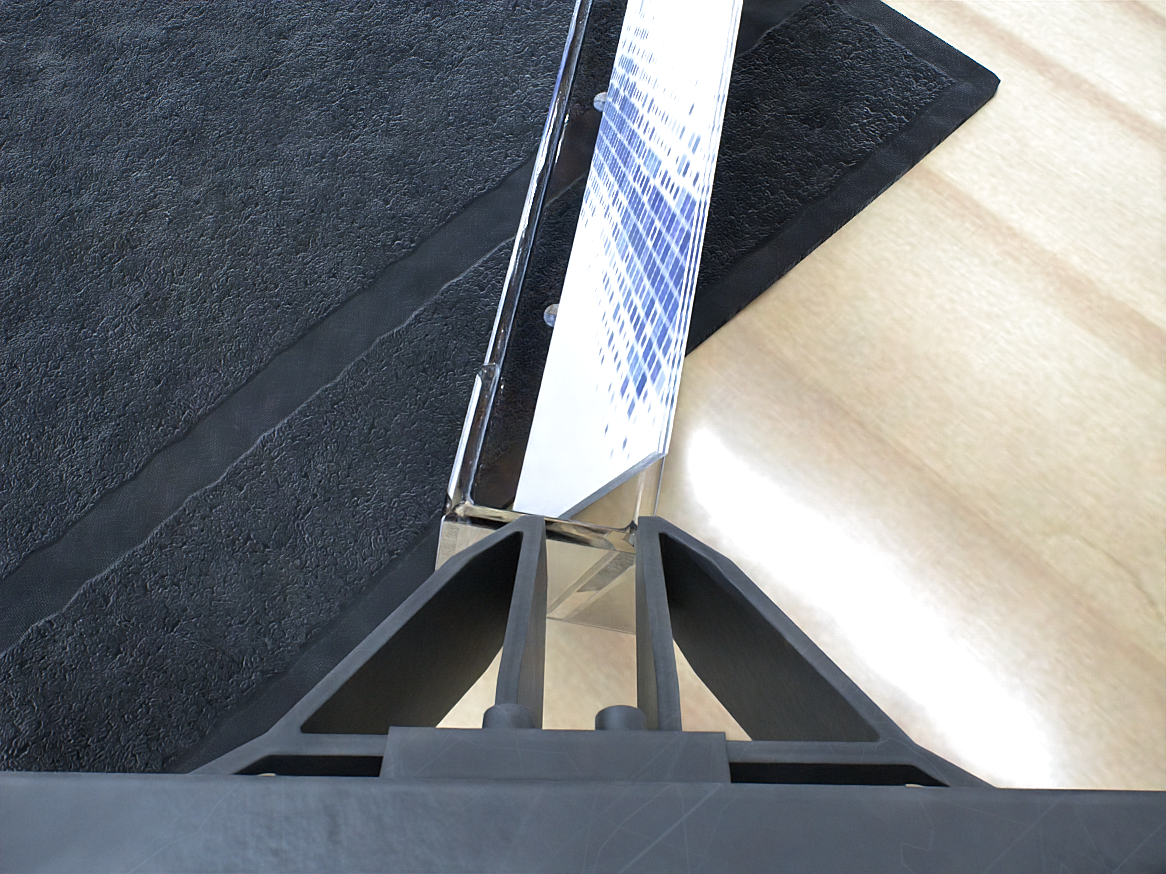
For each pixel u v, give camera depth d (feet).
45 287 0.864
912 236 0.824
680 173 0.518
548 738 0.199
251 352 0.819
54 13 1.005
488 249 0.841
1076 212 0.820
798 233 0.821
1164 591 0.688
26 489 0.784
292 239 0.863
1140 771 0.643
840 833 0.170
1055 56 0.889
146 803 0.176
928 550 0.714
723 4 0.535
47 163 0.923
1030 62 0.888
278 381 0.805
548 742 0.198
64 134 0.936
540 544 0.376
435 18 0.957
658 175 0.570
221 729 0.693
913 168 0.852
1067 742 0.654
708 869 0.165
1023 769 0.649
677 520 0.740
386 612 0.717
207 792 0.178
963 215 0.828
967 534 0.717
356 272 0.842
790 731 0.352
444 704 0.389
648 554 0.364
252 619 0.724
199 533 0.756
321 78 0.938
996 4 0.920
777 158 0.854
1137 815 0.172
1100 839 0.169
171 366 0.820
